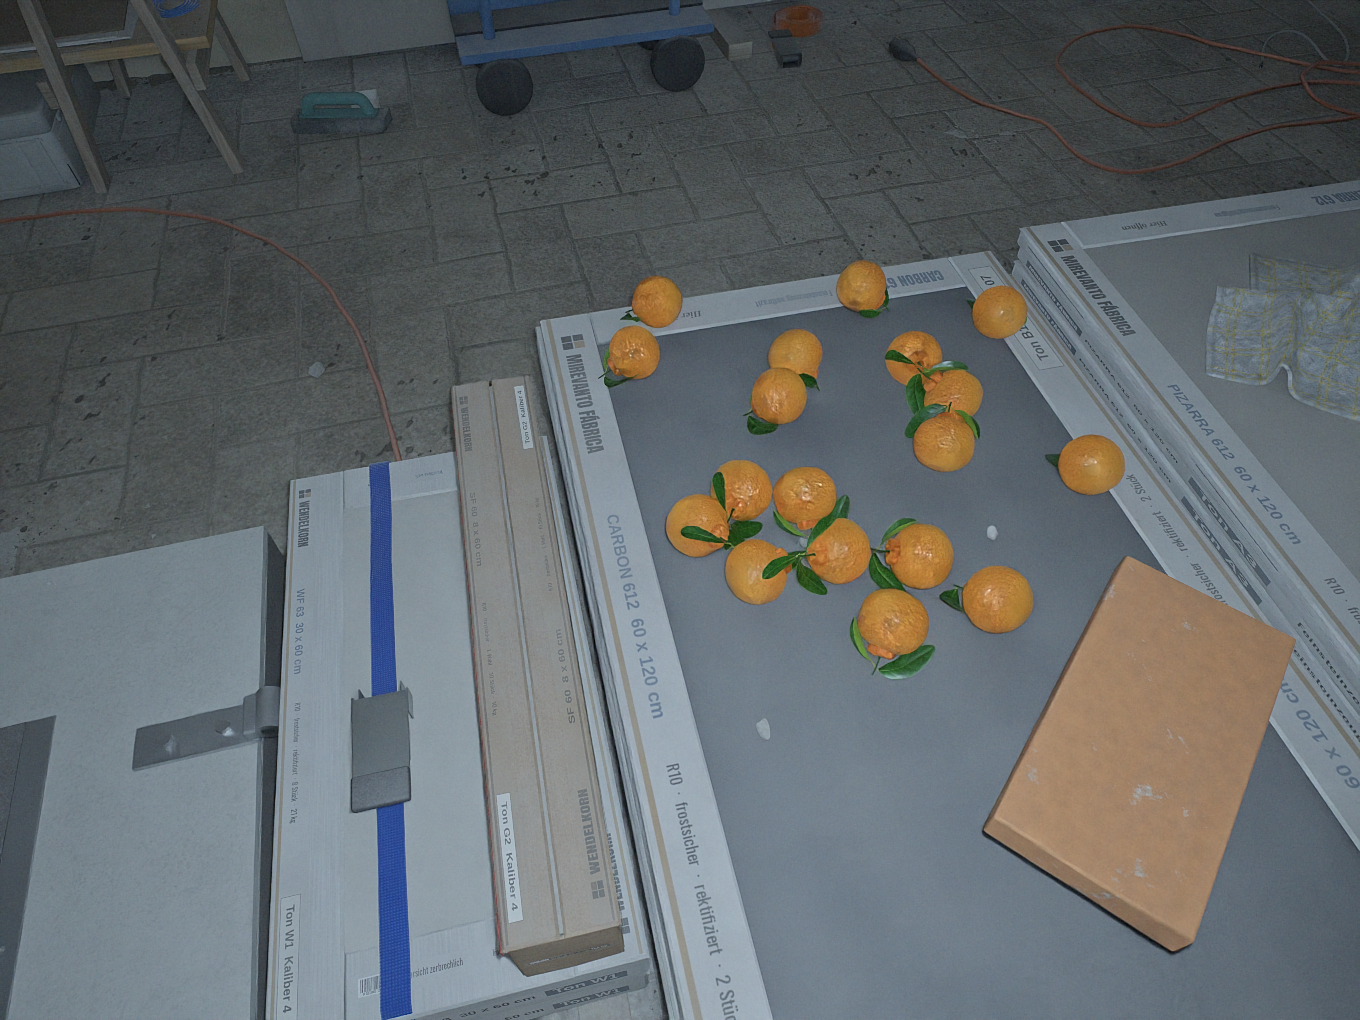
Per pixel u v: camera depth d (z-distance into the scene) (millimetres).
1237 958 658
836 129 1873
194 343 1474
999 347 1079
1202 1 2237
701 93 1977
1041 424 998
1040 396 1026
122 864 816
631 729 772
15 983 755
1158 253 1191
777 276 1566
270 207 1720
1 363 1450
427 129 1895
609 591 861
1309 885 690
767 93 1973
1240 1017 635
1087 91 1960
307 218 1695
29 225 1692
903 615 776
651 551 896
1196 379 1040
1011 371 1052
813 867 703
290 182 1773
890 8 2234
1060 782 642
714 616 848
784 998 646
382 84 2021
